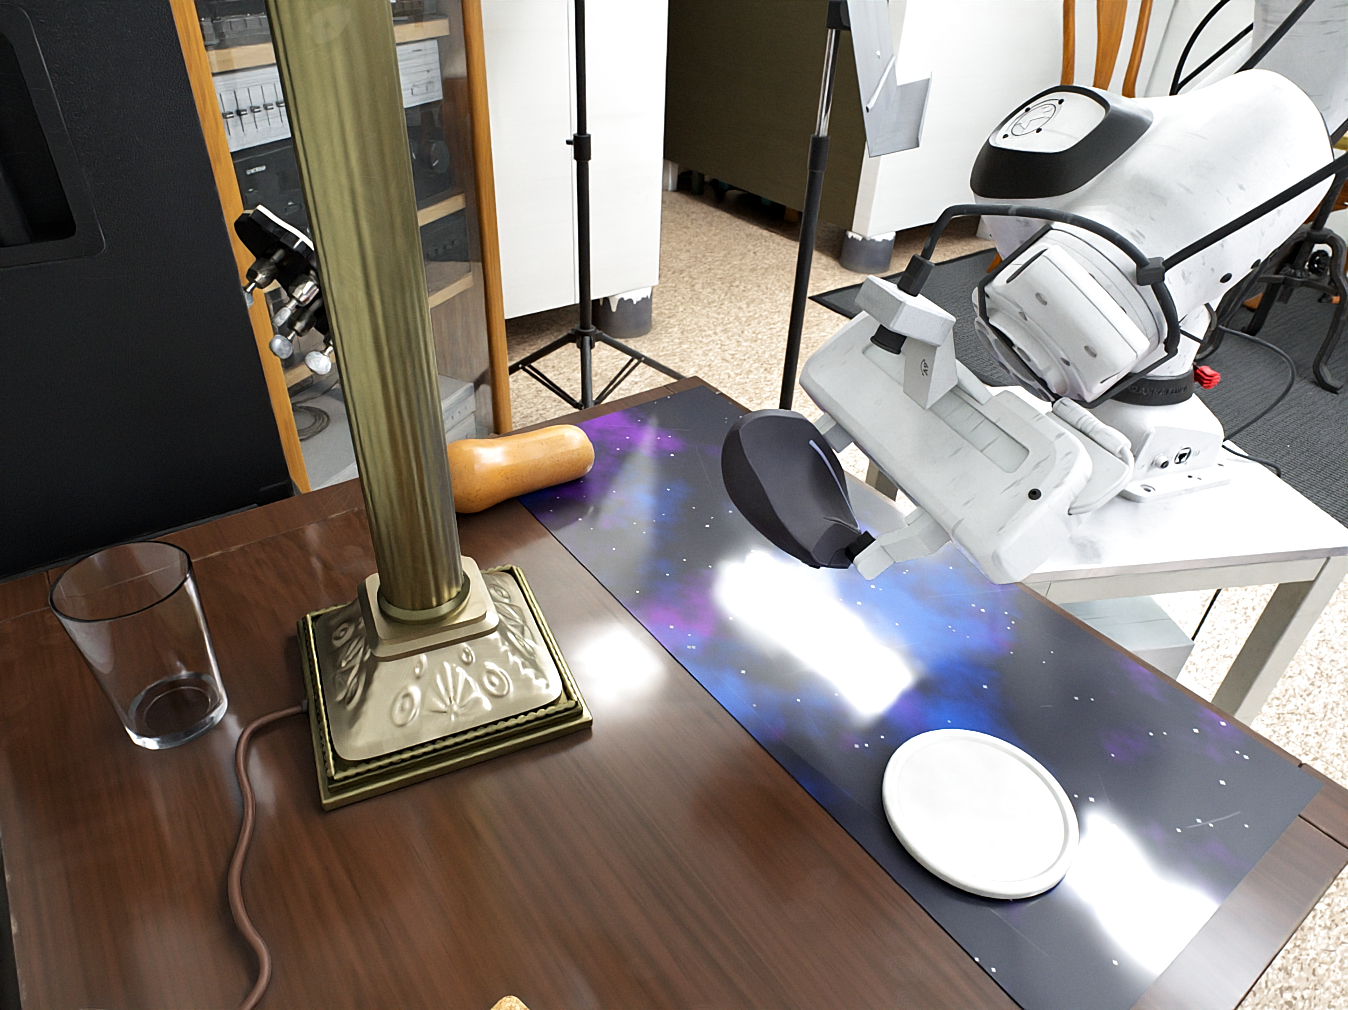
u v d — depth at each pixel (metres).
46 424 0.614
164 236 0.601
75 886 0.423
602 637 0.582
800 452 0.475
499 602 0.549
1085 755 0.517
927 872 0.449
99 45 0.530
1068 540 0.913
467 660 0.495
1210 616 1.513
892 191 2.746
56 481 0.636
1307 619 0.994
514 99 1.866
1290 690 1.374
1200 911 0.438
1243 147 0.415
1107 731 0.533
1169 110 0.456
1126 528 0.936
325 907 0.420
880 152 0.969
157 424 0.658
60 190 0.591
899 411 0.478
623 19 1.928
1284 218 0.424
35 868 0.430
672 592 0.621
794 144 2.907
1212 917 0.437
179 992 0.385
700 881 0.440
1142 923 0.431
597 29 1.903
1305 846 0.473
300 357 1.185
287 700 0.525
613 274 2.248
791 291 2.700
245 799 0.461
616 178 2.114
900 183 2.751
